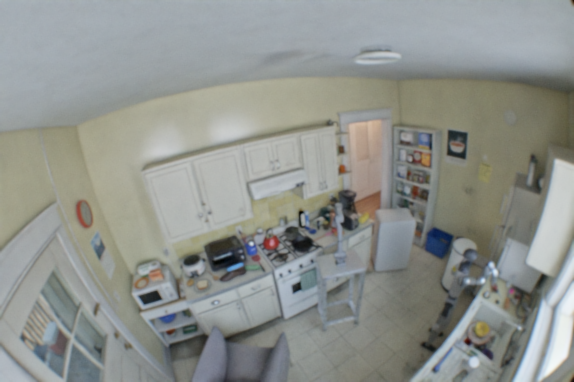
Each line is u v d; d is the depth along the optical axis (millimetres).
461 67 1343
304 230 2626
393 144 3433
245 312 2252
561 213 550
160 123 1898
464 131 2346
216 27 602
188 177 1865
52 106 669
